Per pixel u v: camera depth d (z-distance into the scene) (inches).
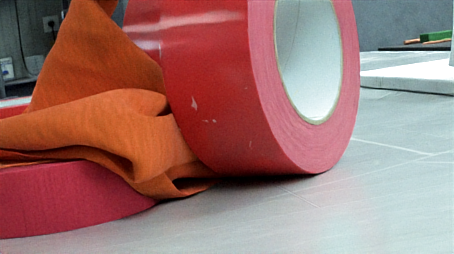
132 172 15.75
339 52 19.45
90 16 18.05
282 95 16.91
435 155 18.39
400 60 51.43
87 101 15.87
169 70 16.82
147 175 15.55
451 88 28.99
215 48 16.28
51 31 194.89
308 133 17.76
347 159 19.50
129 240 14.52
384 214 13.81
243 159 17.39
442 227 12.47
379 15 97.63
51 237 15.56
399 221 13.22
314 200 15.66
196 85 16.62
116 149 15.34
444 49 81.39
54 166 15.77
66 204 15.87
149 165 15.52
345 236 12.81
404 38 98.46
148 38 22.66
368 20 97.38
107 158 15.79
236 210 15.75
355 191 15.92
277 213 15.03
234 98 16.35
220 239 13.73
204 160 17.79
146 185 16.68
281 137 16.76
